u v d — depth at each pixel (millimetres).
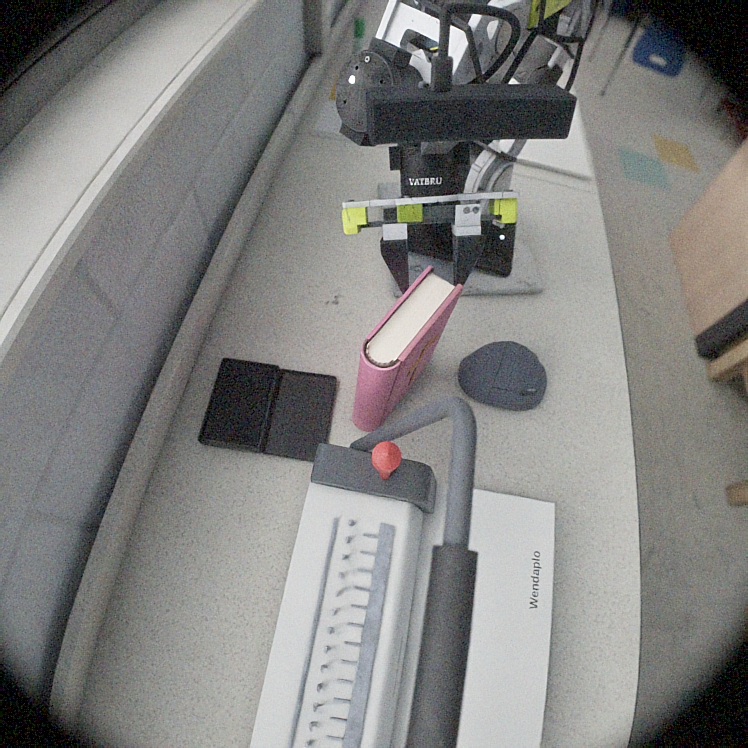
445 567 191
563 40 335
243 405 477
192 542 422
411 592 360
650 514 1322
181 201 471
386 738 301
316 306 561
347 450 363
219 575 410
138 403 461
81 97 366
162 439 459
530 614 369
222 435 460
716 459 1425
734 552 1273
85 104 360
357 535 346
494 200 368
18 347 255
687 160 2284
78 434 362
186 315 495
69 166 318
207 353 518
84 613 348
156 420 437
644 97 2595
